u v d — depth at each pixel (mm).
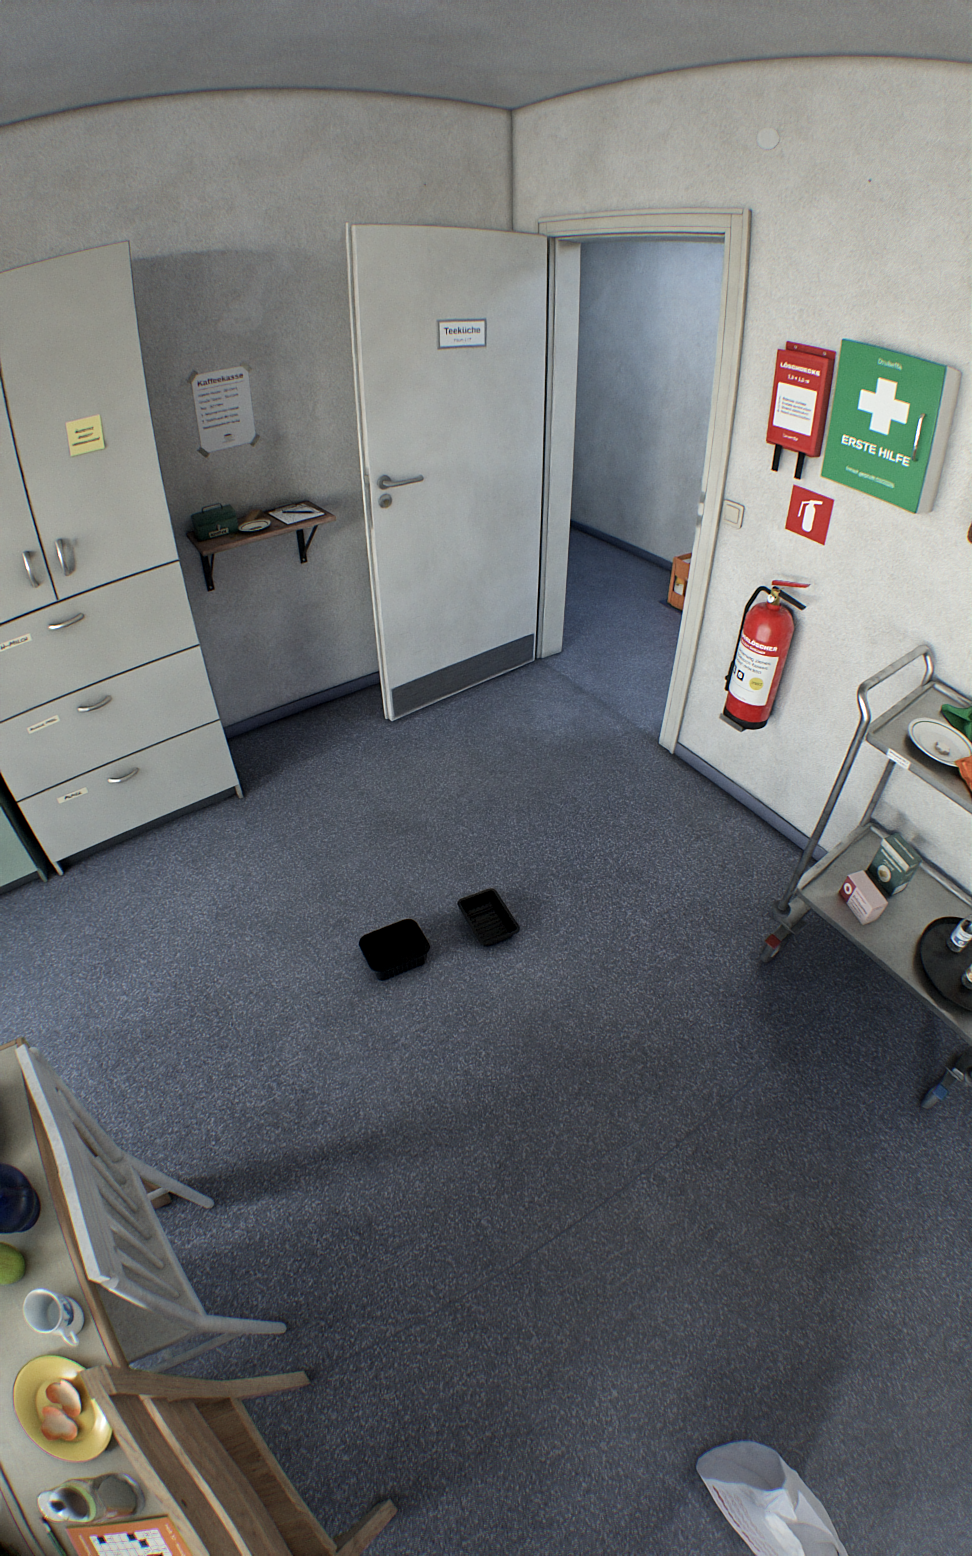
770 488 1789
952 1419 716
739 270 1462
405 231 1651
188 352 1794
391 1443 891
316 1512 734
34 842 2137
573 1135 1491
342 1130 1503
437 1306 1158
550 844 2279
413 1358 1058
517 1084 1607
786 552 1843
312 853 2253
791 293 1387
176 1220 1274
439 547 2497
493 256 1878
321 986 1842
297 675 2820
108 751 2006
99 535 1619
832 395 1460
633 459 4023
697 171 1363
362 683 3037
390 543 2347
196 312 1720
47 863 2191
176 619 1914
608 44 1027
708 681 2359
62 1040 1636
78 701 1850
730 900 2063
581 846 2269
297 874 2178
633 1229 1289
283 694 2832
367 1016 1768
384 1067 1647
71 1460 385
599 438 4189
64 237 1299
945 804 1655
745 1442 784
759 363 1601
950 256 953
